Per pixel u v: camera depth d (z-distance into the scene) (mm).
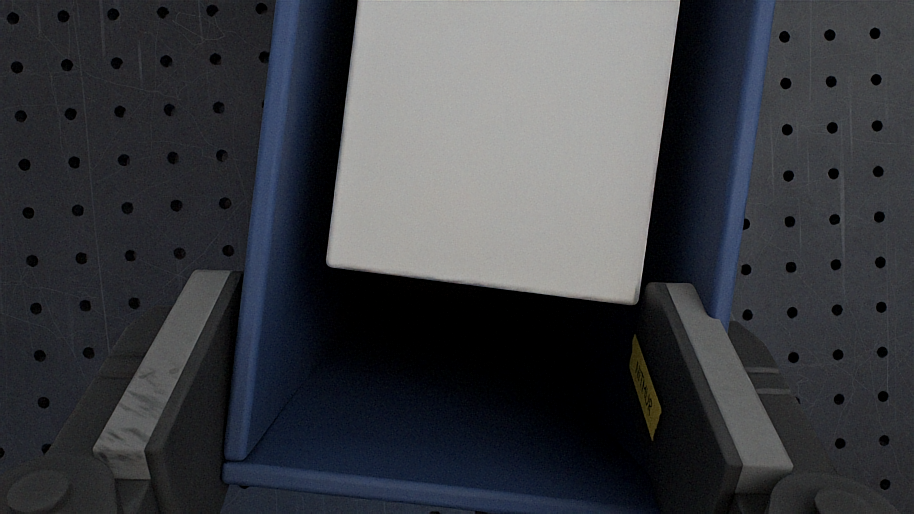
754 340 101
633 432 123
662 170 125
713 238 100
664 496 97
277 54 93
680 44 124
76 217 400
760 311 421
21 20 394
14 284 400
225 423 98
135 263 403
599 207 108
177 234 403
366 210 107
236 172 403
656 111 108
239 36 400
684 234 111
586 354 160
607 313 148
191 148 401
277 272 102
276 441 107
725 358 91
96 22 396
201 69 400
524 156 107
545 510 98
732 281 98
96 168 399
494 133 107
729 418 82
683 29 123
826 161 419
